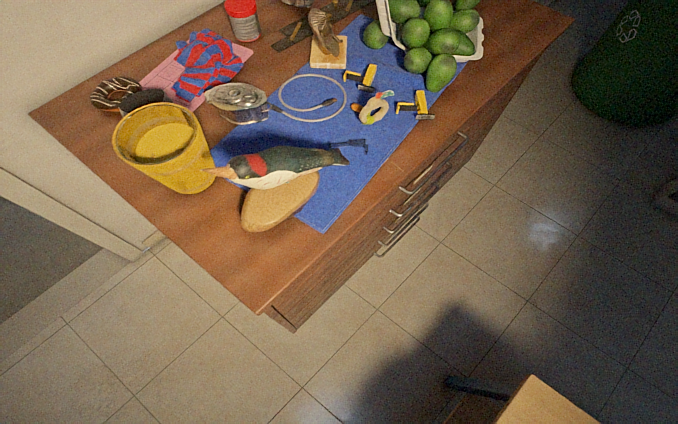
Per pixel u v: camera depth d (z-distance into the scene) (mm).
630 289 1605
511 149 1925
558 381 1444
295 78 927
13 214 1748
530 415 802
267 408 1399
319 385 1435
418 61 855
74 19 834
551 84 2125
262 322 1539
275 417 1386
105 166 820
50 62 858
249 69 949
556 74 2160
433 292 1597
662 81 1696
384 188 798
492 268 1645
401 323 1540
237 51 974
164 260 1654
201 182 752
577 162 1892
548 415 802
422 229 1726
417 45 867
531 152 1918
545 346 1501
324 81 926
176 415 1386
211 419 1381
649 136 1967
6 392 1415
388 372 1457
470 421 1210
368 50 975
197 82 879
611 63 1812
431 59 873
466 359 1479
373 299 1583
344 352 1489
